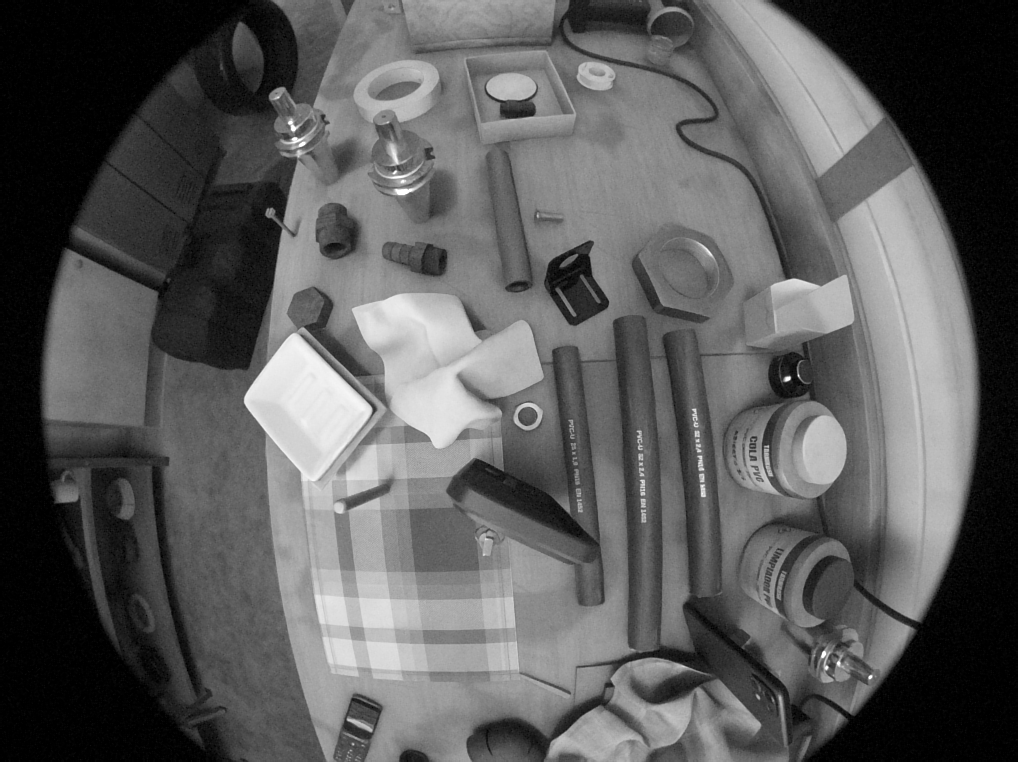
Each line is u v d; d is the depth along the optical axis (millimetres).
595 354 335
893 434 241
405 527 312
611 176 363
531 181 360
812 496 235
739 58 323
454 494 156
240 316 1120
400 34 403
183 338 950
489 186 359
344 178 361
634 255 349
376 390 328
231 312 1067
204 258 964
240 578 1132
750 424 288
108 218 753
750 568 286
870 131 198
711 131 378
